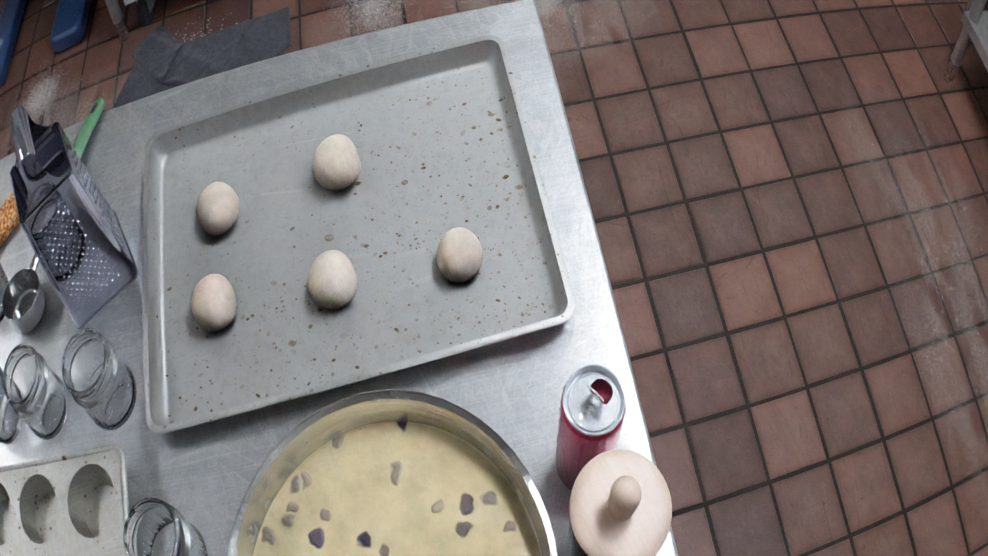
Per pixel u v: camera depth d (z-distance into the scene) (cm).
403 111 92.3
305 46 217.6
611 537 57.8
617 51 216.8
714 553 160.7
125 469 70.5
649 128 205.9
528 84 94.2
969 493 164.1
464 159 89.4
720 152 203.0
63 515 67.7
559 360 79.7
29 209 66.4
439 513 66.8
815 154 203.5
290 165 89.1
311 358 79.3
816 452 169.7
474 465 68.6
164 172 88.9
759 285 187.0
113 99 211.6
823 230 193.7
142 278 80.1
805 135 206.1
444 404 67.3
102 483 72.5
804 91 212.6
